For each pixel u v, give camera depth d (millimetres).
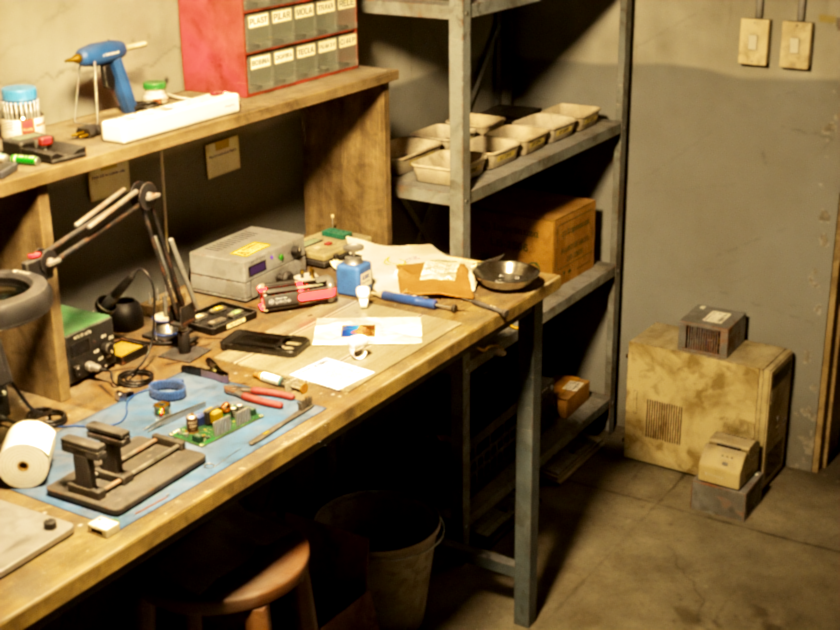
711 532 3470
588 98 3803
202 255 2680
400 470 3428
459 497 3270
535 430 2906
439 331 2496
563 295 3605
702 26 3559
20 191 2037
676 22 3594
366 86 2773
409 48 3452
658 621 3090
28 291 1914
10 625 1625
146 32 2634
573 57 3789
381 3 2963
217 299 2687
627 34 3606
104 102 2572
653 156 3749
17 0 2351
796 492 3668
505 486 3472
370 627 2857
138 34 2617
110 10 2543
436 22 3540
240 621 2597
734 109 3581
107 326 2320
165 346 2450
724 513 3539
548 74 3848
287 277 2708
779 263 3645
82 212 2574
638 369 3754
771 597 3179
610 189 3853
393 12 2953
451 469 3256
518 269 2770
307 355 2392
